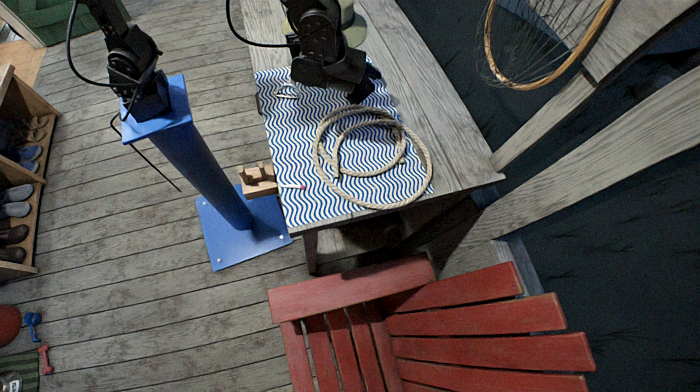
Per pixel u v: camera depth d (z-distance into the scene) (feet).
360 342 3.269
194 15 6.954
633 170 1.069
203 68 6.118
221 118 5.568
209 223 4.639
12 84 4.254
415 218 3.335
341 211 1.765
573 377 1.400
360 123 2.005
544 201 1.670
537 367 1.636
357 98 2.086
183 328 3.988
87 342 3.733
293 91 2.136
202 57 6.270
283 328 3.034
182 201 4.802
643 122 0.980
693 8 0.729
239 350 3.939
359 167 1.902
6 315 3.498
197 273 4.337
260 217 4.748
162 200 4.781
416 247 3.947
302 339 3.015
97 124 5.340
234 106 5.713
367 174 1.843
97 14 1.168
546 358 1.580
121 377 3.601
